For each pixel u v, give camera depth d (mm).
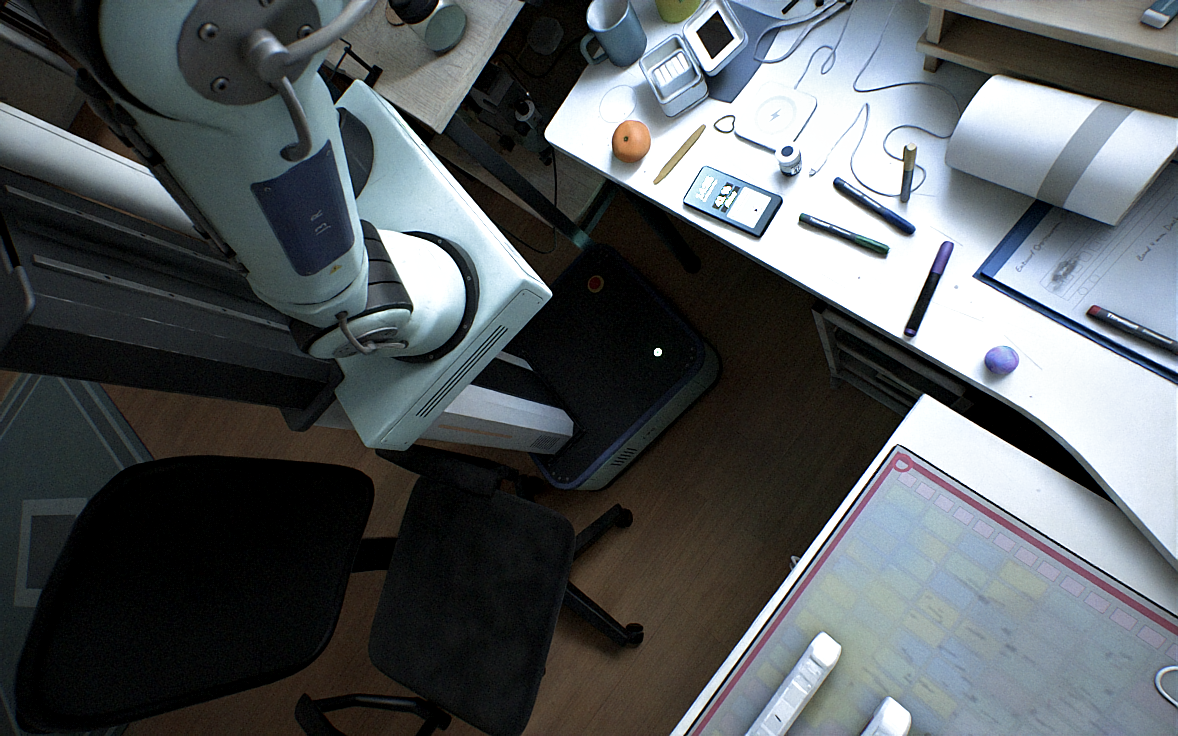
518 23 1811
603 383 1523
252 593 1162
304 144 287
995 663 720
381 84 1174
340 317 521
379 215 858
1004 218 778
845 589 797
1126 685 673
